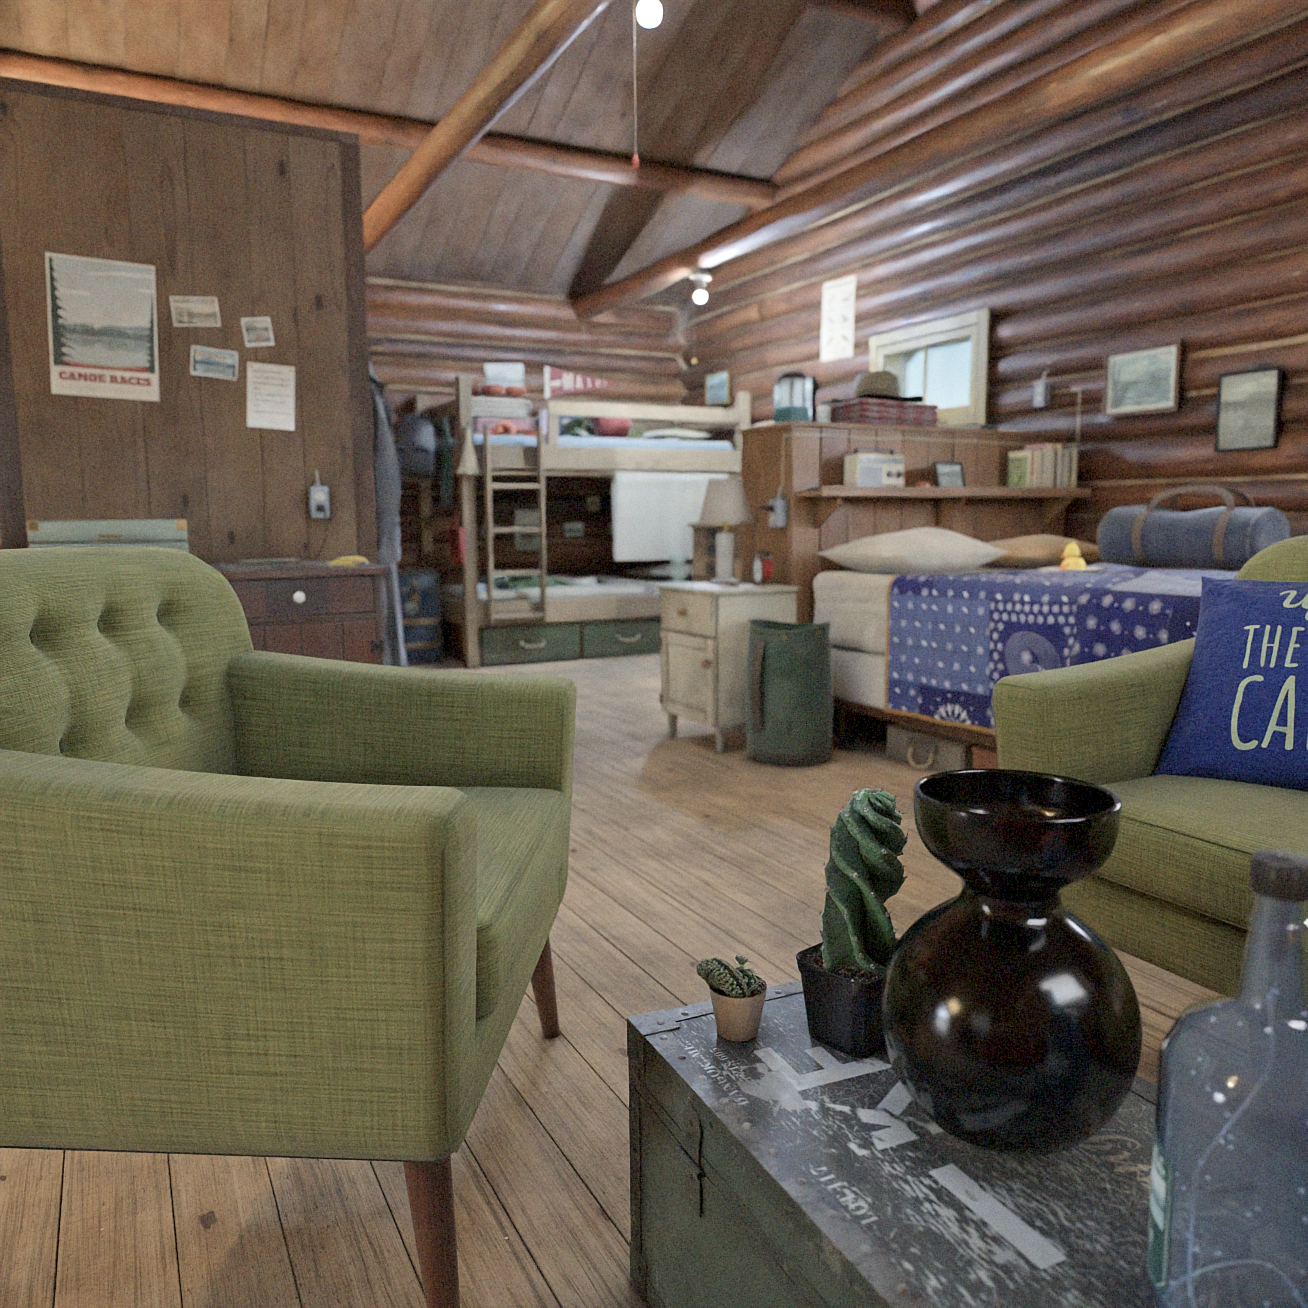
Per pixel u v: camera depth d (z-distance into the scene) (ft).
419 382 22.466
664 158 20.269
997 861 2.773
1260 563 6.160
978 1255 2.557
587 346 24.237
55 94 10.137
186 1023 3.241
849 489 12.719
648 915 7.507
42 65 15.335
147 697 4.854
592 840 9.283
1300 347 12.327
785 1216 2.813
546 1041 5.701
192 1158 4.678
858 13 17.210
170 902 3.138
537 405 23.716
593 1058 5.515
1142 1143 3.008
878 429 13.497
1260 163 12.695
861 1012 3.444
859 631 12.310
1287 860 2.175
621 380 24.678
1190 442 13.675
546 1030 5.727
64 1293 3.862
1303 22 12.048
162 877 3.120
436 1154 3.340
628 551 25.233
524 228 21.397
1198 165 13.255
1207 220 13.284
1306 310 12.197
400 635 13.091
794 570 13.148
